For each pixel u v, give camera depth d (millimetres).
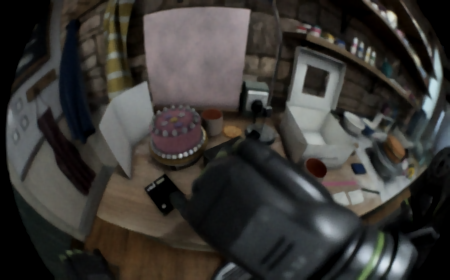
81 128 594
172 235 272
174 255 806
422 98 572
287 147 523
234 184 72
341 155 416
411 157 577
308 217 53
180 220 305
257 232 57
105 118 264
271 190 67
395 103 760
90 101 644
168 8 447
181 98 620
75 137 554
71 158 629
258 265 51
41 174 266
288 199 63
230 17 401
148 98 468
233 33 445
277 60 380
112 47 402
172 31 418
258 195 66
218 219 70
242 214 64
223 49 487
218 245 65
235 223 64
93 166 958
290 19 504
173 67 520
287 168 71
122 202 302
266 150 80
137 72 645
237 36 453
